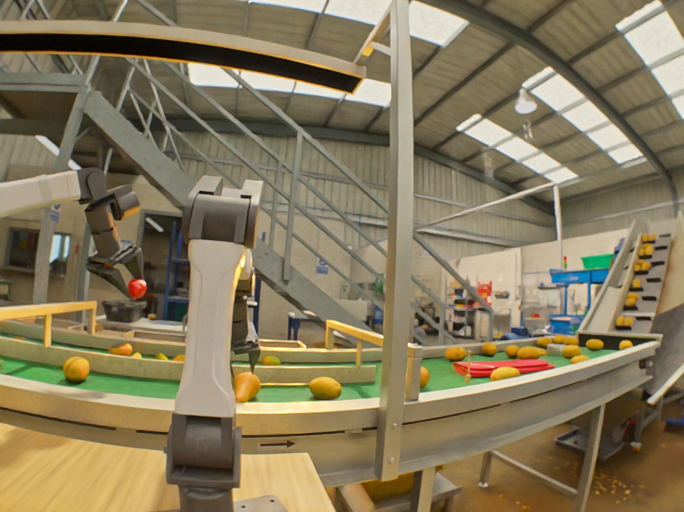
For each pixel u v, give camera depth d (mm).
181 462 272
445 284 10111
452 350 1343
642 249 2403
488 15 4748
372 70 6908
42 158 3896
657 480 1116
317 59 989
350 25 5381
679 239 2060
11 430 316
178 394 290
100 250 554
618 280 2441
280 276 2375
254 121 8557
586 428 1710
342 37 5687
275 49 937
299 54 966
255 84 7096
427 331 9980
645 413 2087
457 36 5427
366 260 8262
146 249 7296
